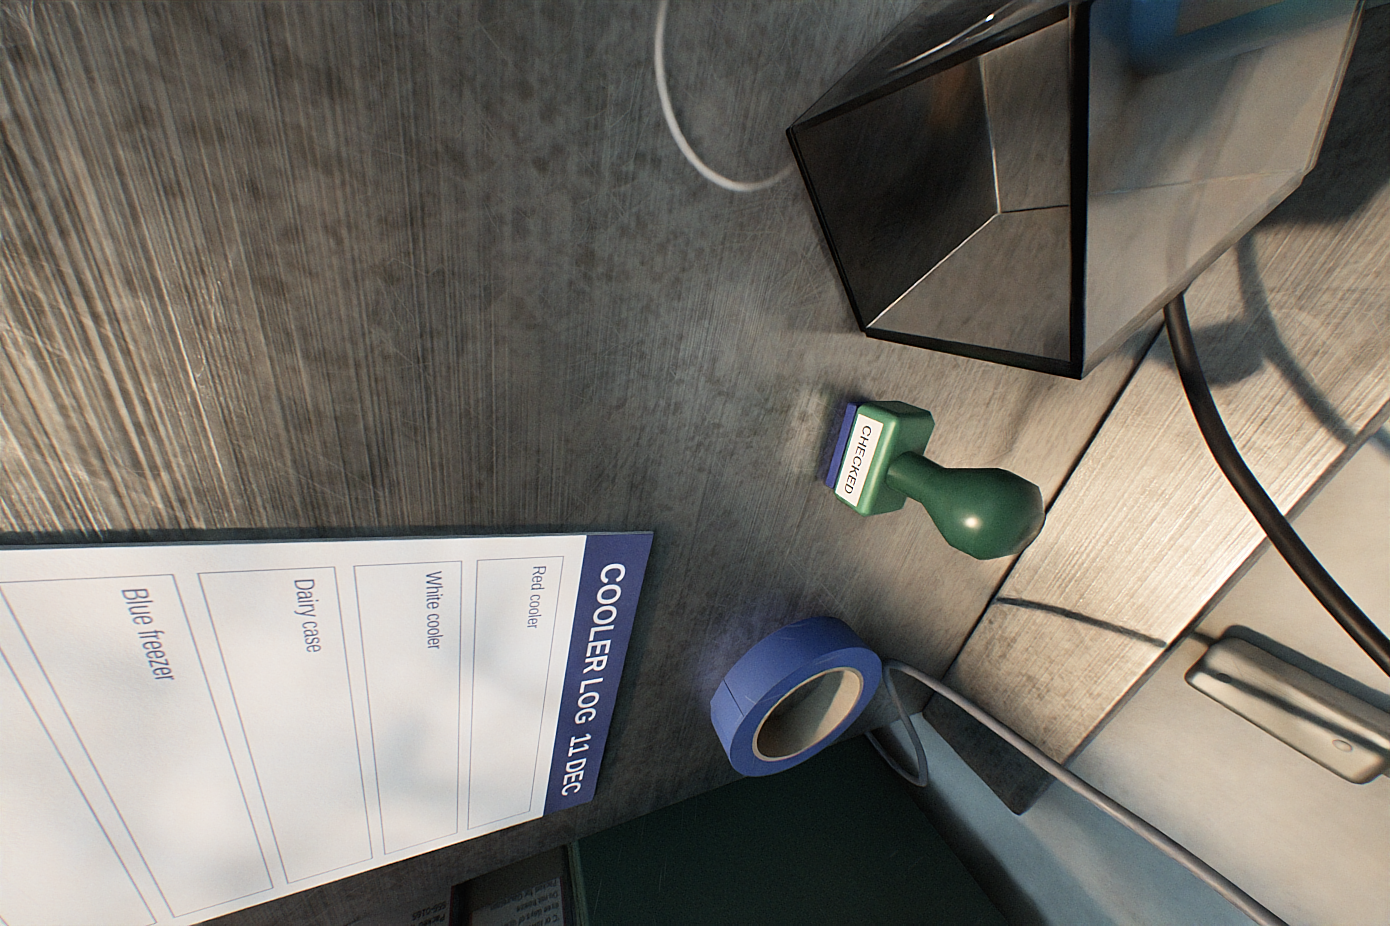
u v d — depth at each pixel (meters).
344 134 0.090
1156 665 0.253
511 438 0.133
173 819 0.145
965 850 0.378
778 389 0.164
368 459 0.120
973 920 0.299
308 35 0.082
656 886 0.286
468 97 0.095
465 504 0.137
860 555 0.237
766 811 0.341
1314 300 0.202
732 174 0.123
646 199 0.117
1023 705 0.315
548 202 0.109
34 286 0.083
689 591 0.197
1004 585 0.326
